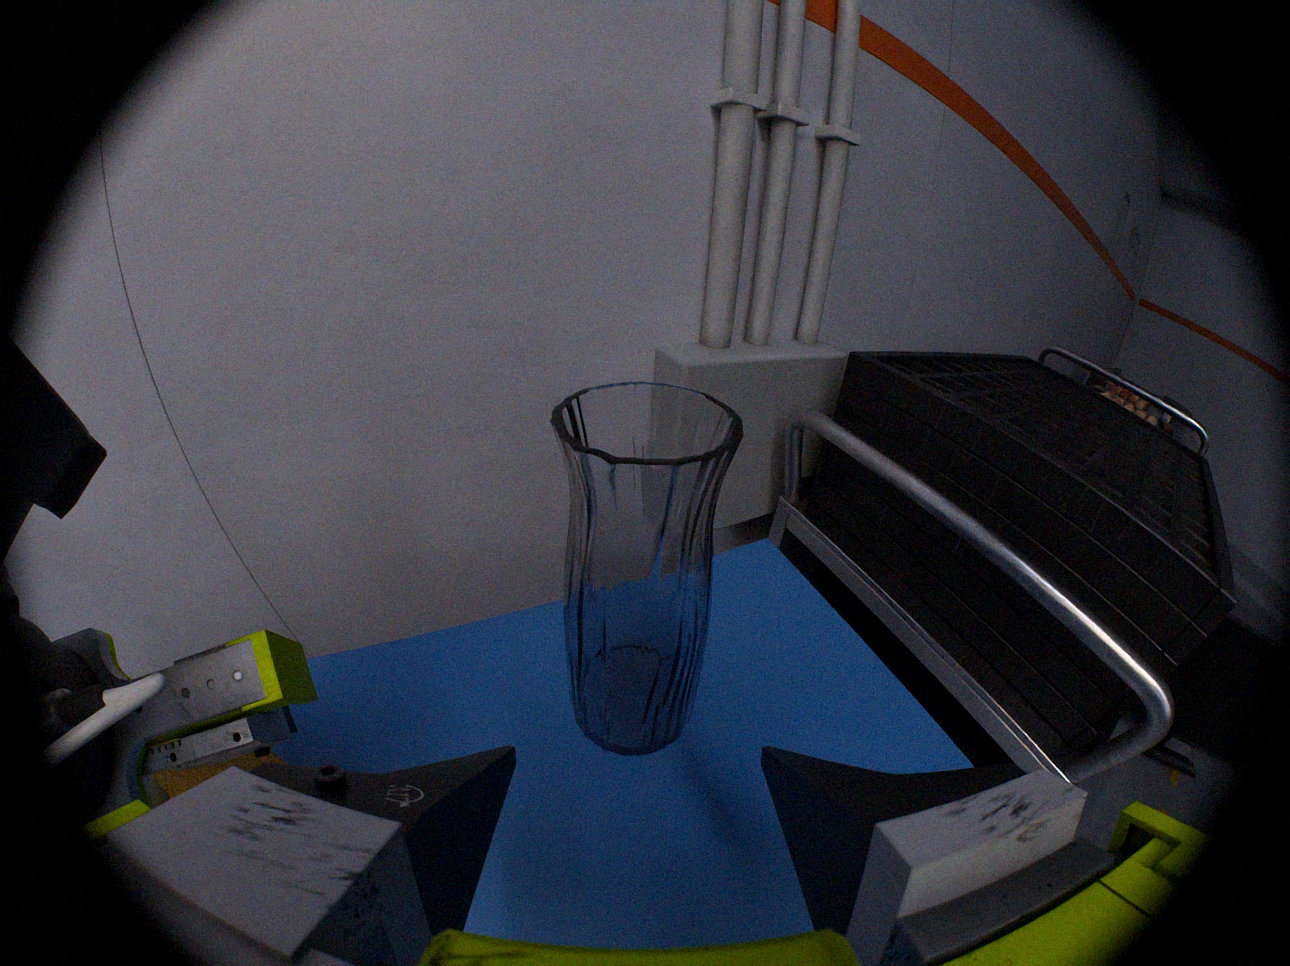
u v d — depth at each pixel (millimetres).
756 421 567
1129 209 1015
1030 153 592
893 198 537
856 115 431
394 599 558
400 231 329
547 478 568
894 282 640
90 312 185
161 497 316
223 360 299
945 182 556
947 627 435
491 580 621
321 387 371
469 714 244
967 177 567
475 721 241
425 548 539
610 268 446
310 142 239
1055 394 577
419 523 515
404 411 431
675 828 196
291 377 348
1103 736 272
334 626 532
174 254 219
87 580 281
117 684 60
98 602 301
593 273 441
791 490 617
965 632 417
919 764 219
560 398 512
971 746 483
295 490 410
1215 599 156
